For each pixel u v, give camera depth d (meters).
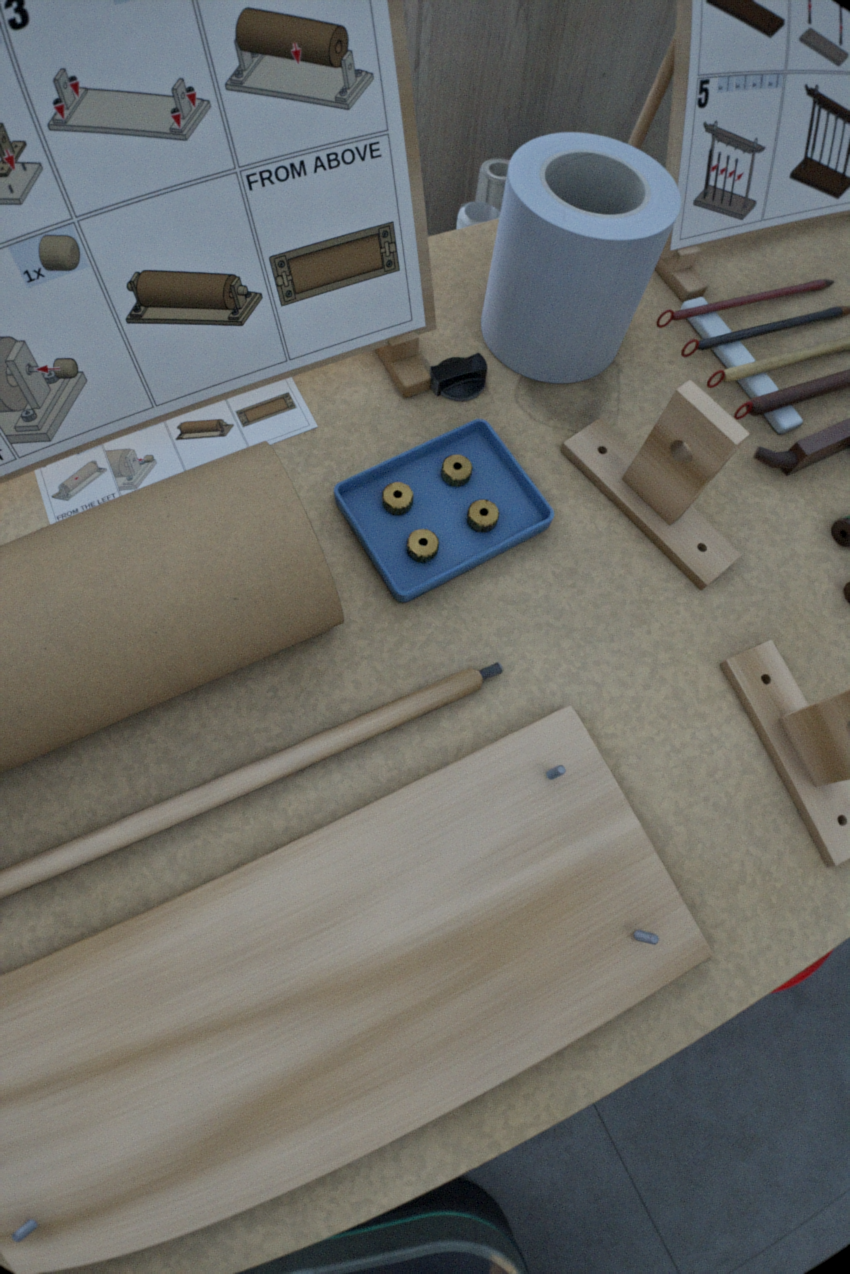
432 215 0.968
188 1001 0.341
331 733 0.397
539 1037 0.342
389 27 0.341
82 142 0.322
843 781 0.406
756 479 0.497
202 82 0.326
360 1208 0.322
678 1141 1.042
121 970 0.345
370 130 0.379
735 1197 1.005
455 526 0.467
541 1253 0.971
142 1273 0.301
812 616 0.457
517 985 0.351
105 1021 0.335
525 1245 0.976
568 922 0.364
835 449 0.498
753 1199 1.003
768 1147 1.037
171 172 0.352
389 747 0.413
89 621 0.317
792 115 0.482
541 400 0.513
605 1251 0.972
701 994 0.368
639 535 0.474
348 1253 0.786
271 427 0.493
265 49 0.326
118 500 0.348
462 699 0.426
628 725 0.424
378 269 0.444
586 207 0.463
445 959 0.355
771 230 0.560
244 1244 0.312
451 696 0.412
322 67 0.344
